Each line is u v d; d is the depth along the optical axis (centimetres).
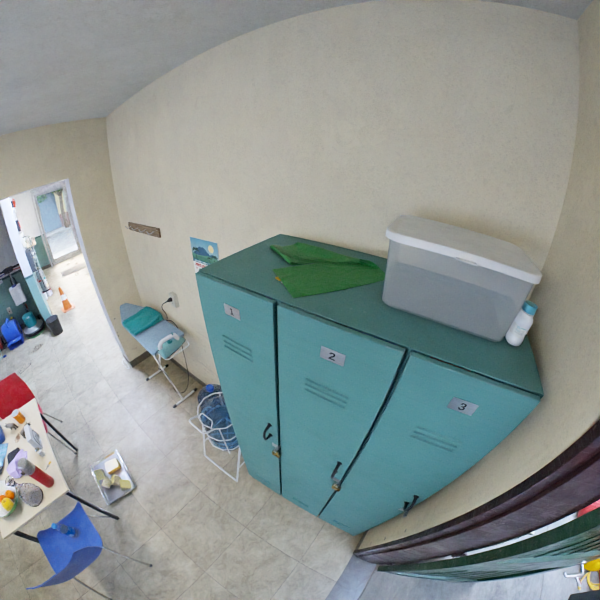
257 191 100.8
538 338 44.7
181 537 115.2
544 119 33.6
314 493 104.1
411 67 48.3
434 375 40.6
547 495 20.6
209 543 114.7
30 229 461.4
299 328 55.9
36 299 269.7
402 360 45.7
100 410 200.9
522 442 34.5
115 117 142.0
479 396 36.1
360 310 54.6
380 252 82.6
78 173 152.6
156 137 123.2
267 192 98.3
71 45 41.0
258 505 144.1
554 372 33.1
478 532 34.3
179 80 94.5
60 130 123.5
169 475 157.8
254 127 87.1
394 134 62.0
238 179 103.5
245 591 86.5
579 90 22.2
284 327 58.7
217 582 90.1
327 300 58.2
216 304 71.7
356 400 55.5
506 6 21.6
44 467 84.2
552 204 42.1
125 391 227.8
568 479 17.7
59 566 50.6
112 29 42.5
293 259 77.1
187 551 106.7
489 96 40.4
